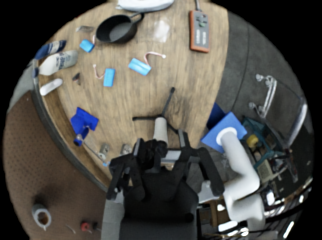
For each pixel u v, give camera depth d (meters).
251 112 1.121
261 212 0.160
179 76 0.280
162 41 0.178
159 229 0.051
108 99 0.347
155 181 0.103
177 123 0.444
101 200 0.823
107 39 0.133
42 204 0.168
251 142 1.070
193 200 0.078
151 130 0.482
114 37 0.143
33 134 0.163
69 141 0.434
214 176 0.084
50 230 0.136
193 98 0.343
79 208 0.476
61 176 0.367
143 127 0.468
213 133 0.437
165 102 0.366
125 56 0.217
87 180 0.638
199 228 8.721
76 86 0.268
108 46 0.171
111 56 0.207
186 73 0.268
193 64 0.237
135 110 0.396
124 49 0.194
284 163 0.698
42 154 0.232
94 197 0.707
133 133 0.499
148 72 0.272
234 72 0.731
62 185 0.363
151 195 0.094
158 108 0.389
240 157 0.307
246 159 0.290
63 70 0.178
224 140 0.405
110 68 0.245
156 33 0.151
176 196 0.086
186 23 0.104
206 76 0.264
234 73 0.742
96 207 0.708
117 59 0.222
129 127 0.468
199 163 0.118
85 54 0.167
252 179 0.229
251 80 0.709
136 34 0.150
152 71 0.270
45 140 0.250
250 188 0.230
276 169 0.614
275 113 0.912
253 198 0.214
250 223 0.177
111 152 0.630
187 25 0.111
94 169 0.734
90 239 0.459
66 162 0.421
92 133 0.495
